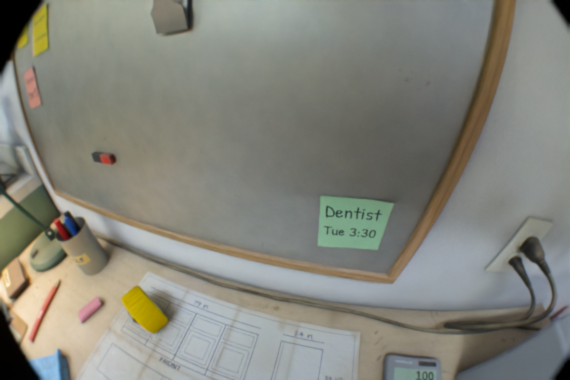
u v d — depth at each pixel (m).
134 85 0.170
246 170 0.208
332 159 0.186
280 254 0.278
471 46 0.108
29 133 0.240
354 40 0.128
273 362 0.257
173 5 0.114
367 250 0.245
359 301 0.342
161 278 0.347
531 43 0.092
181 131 0.194
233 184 0.222
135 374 0.198
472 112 0.132
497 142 0.152
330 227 0.231
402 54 0.126
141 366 0.211
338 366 0.256
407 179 0.183
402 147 0.167
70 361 0.166
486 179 0.175
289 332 0.299
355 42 0.128
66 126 0.217
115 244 0.384
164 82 0.166
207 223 0.269
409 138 0.161
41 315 0.194
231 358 0.254
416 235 0.211
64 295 0.254
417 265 0.264
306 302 0.342
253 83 0.158
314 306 0.339
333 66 0.141
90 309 0.247
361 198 0.204
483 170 0.171
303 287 0.340
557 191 0.155
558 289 0.262
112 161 0.229
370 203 0.203
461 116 0.140
